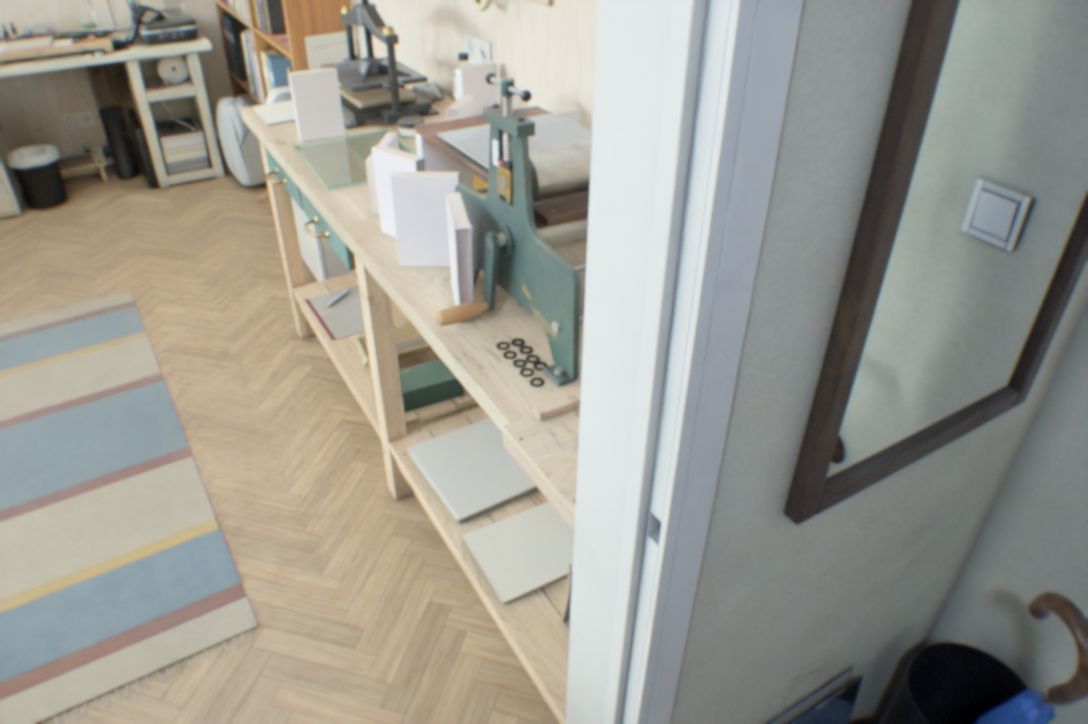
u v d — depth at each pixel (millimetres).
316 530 2068
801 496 763
